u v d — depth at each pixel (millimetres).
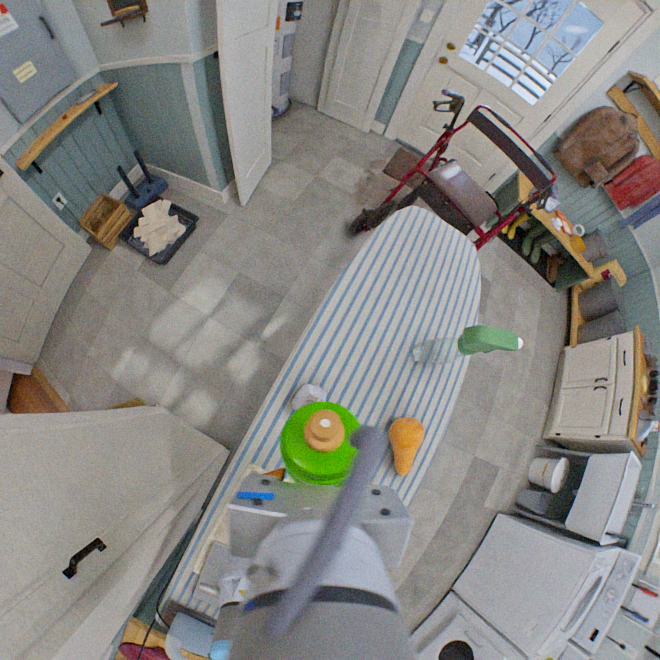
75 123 601
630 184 715
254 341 1300
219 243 1382
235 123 880
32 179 549
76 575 110
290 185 1555
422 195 1187
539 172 805
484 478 1341
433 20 697
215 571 328
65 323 1091
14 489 130
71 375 1042
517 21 414
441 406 493
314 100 1762
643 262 1083
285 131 1682
